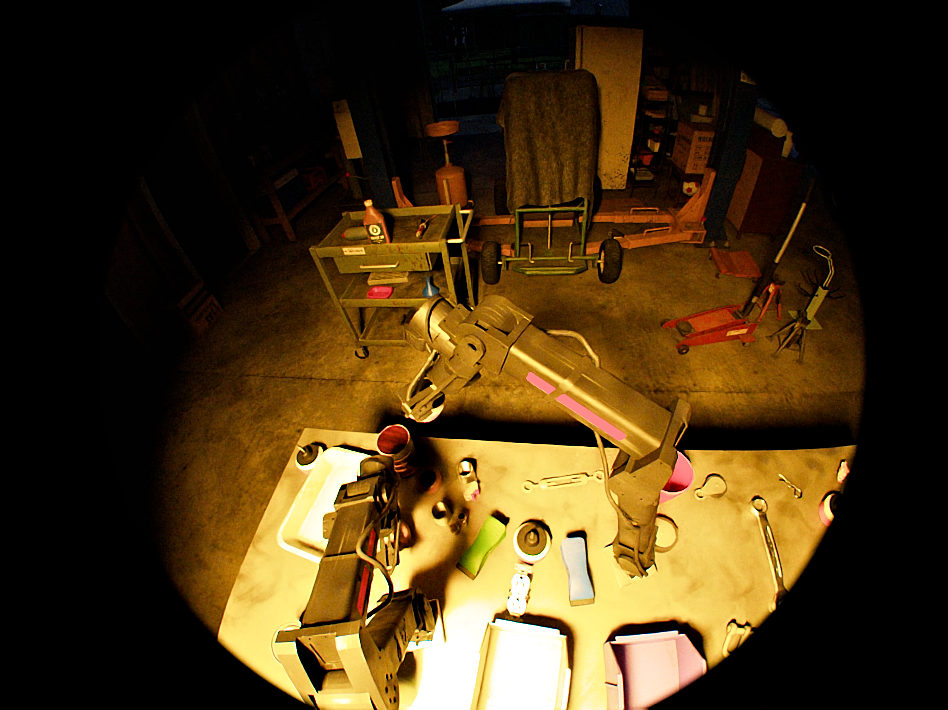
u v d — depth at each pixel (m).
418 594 0.537
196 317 2.653
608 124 3.371
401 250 1.666
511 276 2.854
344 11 2.004
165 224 2.616
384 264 1.742
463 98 10.431
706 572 0.604
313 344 2.501
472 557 0.642
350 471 0.843
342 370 2.280
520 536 0.666
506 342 0.363
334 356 2.385
